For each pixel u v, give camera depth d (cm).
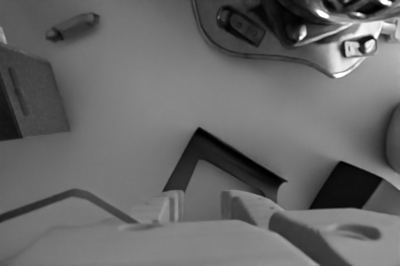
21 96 11.1
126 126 16.9
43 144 16.1
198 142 17.8
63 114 14.6
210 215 19.5
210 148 18.1
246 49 15.4
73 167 16.8
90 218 17.7
